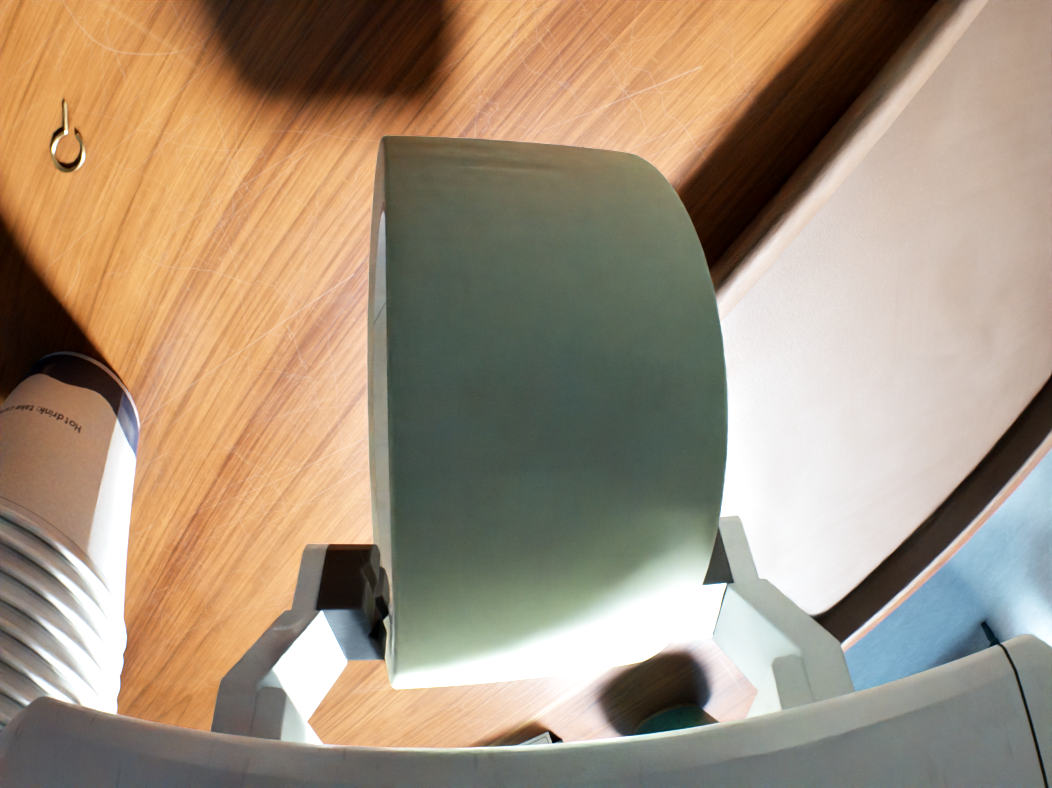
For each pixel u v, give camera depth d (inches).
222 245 8.03
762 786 3.03
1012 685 3.11
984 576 106.24
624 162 4.68
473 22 7.19
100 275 7.77
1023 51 8.24
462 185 3.98
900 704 3.25
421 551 3.51
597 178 4.34
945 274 10.66
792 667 3.89
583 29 7.47
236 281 8.35
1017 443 14.12
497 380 3.54
